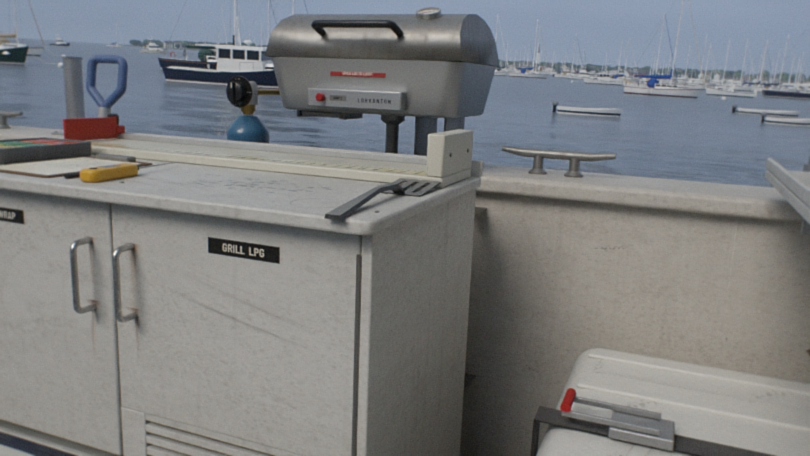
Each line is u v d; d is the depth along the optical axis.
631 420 1.025
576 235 1.451
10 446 1.304
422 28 1.395
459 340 1.320
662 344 1.423
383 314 0.939
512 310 1.536
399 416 1.048
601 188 1.386
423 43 1.383
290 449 0.989
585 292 1.465
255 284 0.960
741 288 1.346
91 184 1.032
